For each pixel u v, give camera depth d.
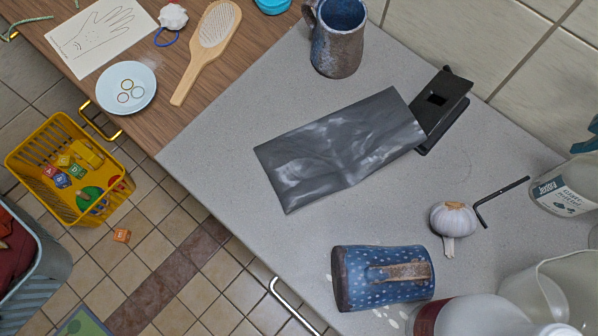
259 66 0.679
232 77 0.719
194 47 0.727
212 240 1.429
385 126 0.603
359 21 0.613
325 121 0.640
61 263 1.312
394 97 0.613
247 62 0.728
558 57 0.516
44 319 1.358
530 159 0.619
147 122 0.695
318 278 0.571
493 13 0.535
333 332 1.328
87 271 1.404
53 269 1.263
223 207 0.605
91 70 0.726
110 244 1.432
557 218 0.590
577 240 0.580
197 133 0.643
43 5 0.776
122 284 1.388
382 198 0.605
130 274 1.398
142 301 1.370
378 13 0.691
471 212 0.552
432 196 0.604
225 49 0.734
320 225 0.594
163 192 1.487
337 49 0.603
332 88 0.664
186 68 0.727
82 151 1.472
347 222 0.595
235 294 1.371
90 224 1.386
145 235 1.439
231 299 1.366
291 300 1.361
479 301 0.384
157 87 0.716
